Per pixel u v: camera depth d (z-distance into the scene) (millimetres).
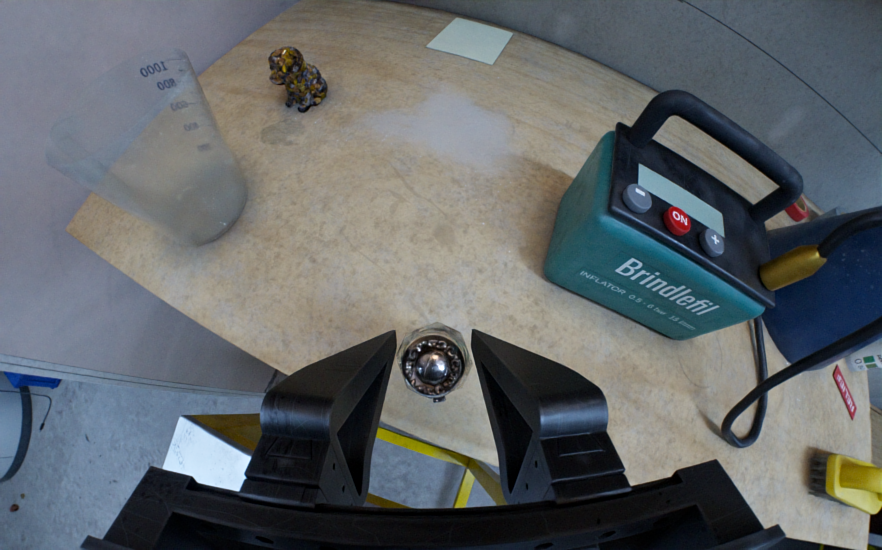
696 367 239
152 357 453
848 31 167
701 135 361
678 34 295
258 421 376
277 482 58
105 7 175
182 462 235
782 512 195
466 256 253
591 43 371
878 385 612
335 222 255
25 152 170
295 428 68
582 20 344
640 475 206
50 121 182
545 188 285
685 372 237
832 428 228
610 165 174
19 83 140
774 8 201
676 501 52
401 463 961
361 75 324
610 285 210
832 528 187
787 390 239
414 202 266
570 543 52
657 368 236
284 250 243
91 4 161
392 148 286
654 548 60
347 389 80
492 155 291
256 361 849
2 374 748
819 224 215
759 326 245
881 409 698
